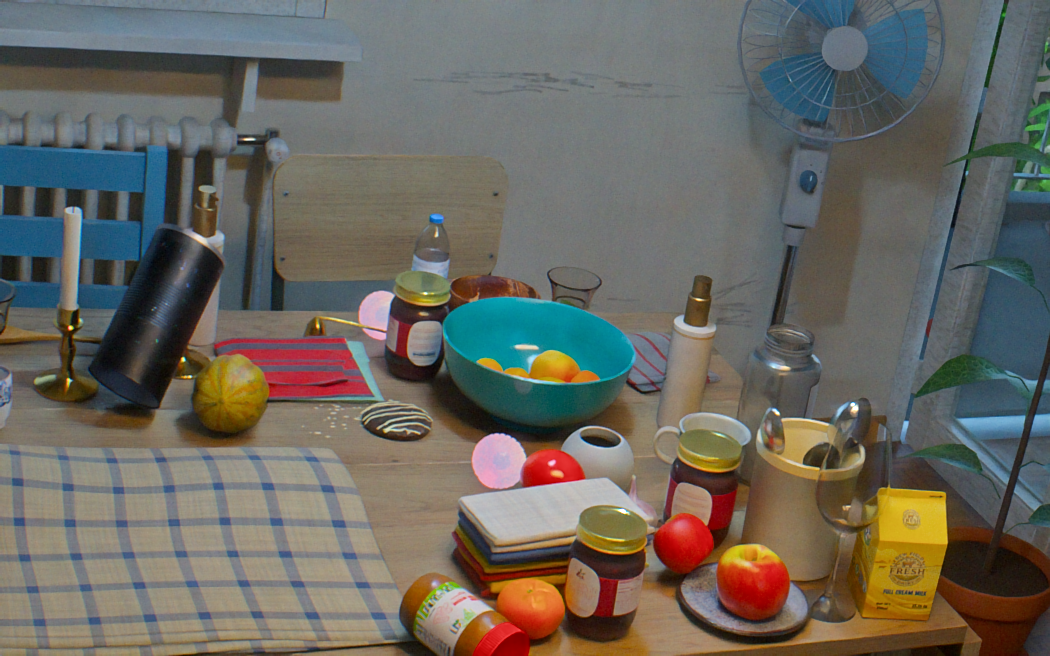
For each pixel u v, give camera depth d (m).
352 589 1.884
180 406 2.151
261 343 2.336
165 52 2.968
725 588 2.012
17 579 1.707
